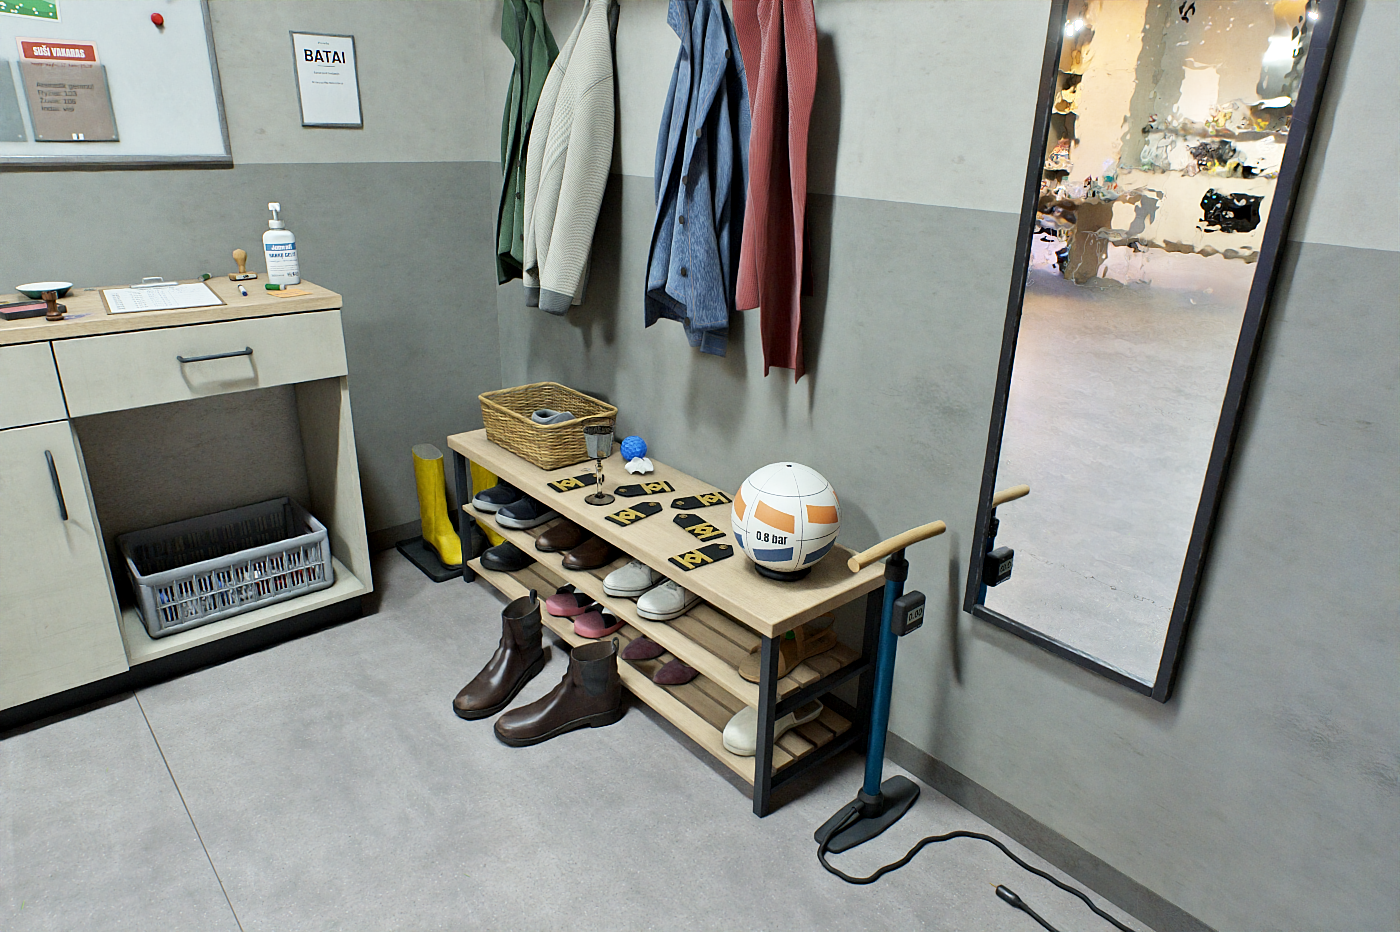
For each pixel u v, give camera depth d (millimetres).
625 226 2281
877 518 1854
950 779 1855
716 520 2039
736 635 1968
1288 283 1204
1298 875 1366
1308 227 1173
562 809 1814
